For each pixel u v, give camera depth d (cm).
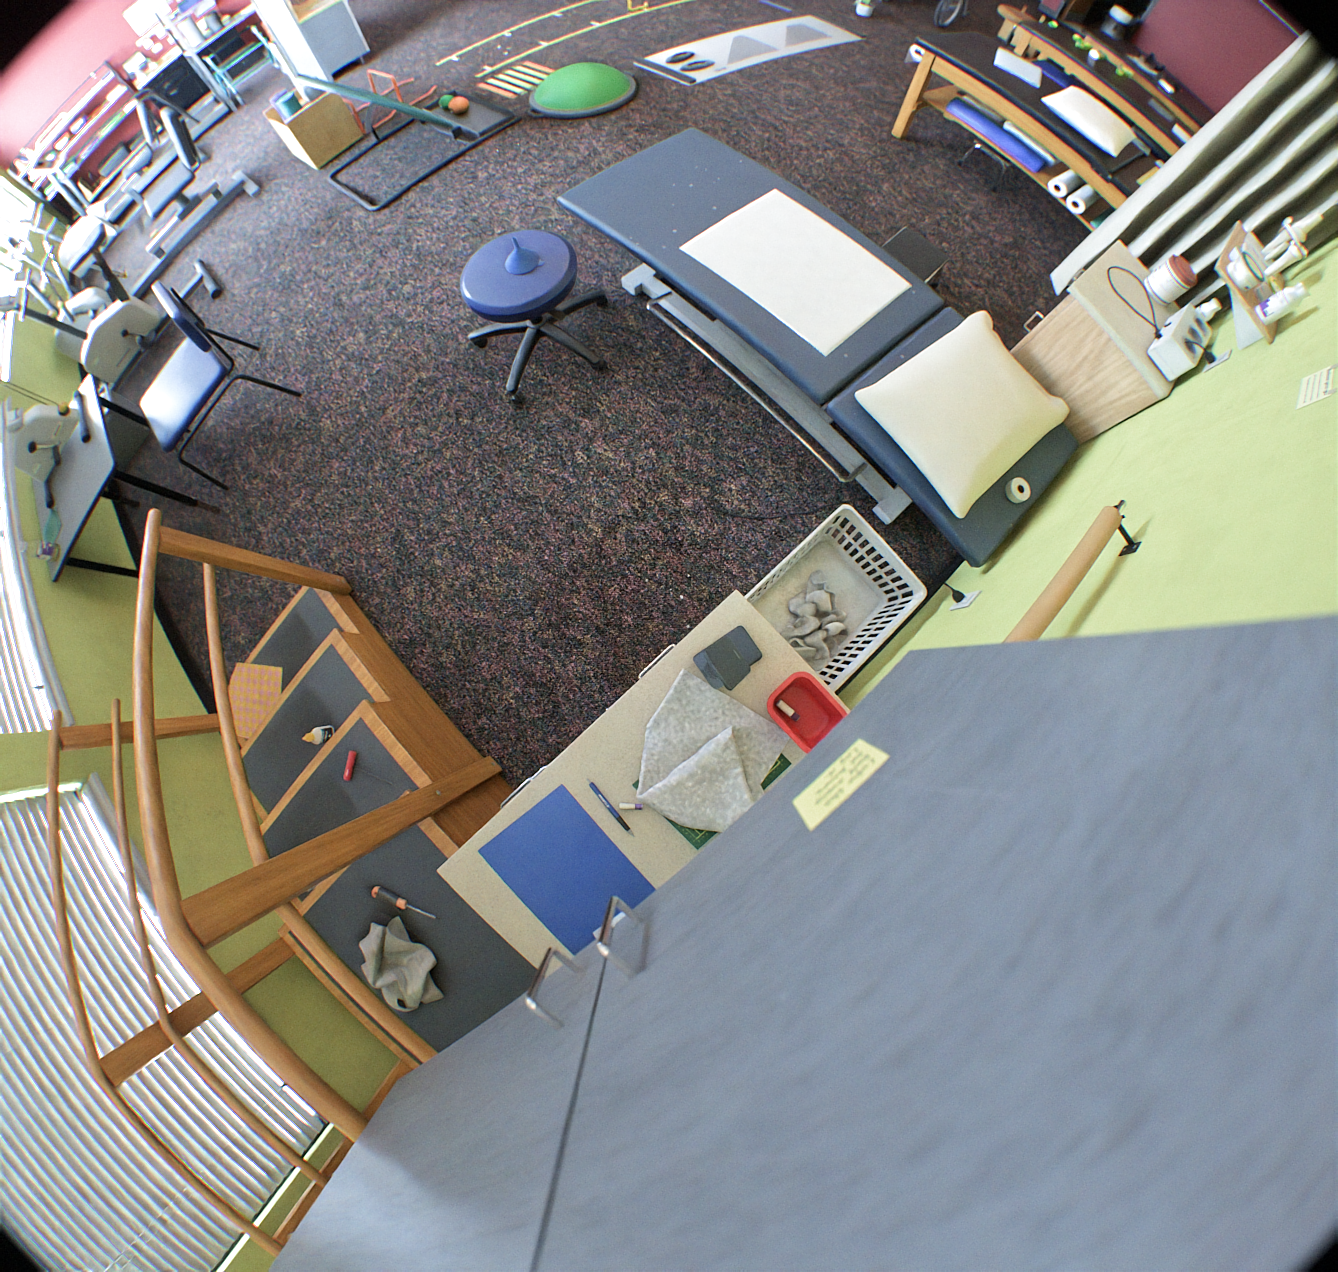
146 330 181.6
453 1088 38.2
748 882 37.5
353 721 146.4
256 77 209.0
